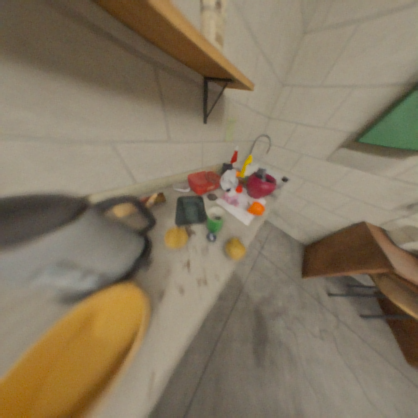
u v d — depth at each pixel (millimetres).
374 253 769
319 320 940
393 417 722
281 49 689
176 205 479
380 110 721
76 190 354
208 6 282
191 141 562
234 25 431
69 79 255
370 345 908
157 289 258
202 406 596
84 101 279
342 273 853
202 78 440
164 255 316
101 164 360
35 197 157
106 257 199
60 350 185
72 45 242
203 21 297
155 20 213
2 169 263
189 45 252
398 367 866
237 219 488
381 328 1005
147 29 249
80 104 277
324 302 1047
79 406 162
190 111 473
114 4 217
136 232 288
